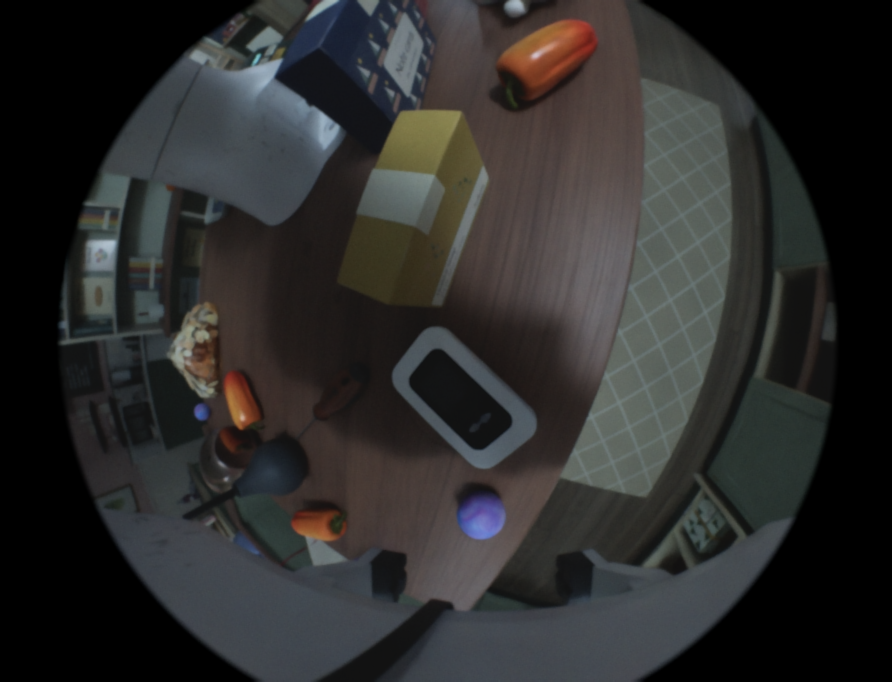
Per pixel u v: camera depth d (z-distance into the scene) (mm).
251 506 479
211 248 297
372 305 181
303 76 74
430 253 113
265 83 106
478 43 121
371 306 181
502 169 135
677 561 684
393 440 189
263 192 167
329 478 230
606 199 116
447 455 173
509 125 129
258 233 233
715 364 716
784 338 475
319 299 201
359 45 73
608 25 78
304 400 226
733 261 629
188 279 985
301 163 168
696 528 600
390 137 91
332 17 52
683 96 539
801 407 285
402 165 91
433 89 142
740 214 570
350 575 55
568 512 1020
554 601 1089
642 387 856
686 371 774
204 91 68
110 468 940
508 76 102
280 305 224
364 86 91
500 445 145
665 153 672
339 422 210
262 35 1096
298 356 221
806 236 267
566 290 133
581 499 992
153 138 59
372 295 103
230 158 120
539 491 151
